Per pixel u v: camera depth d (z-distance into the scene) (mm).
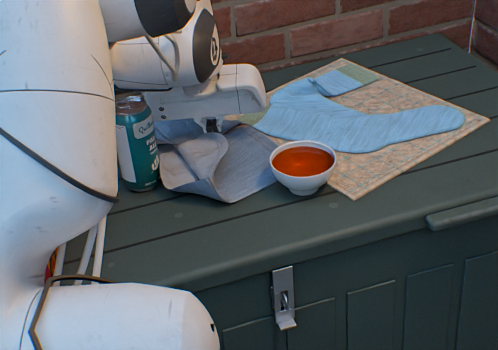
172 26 641
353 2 1555
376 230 1113
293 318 1154
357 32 1596
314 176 1123
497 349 1393
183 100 1219
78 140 529
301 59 1590
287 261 1089
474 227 1195
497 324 1345
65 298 535
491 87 1411
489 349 1378
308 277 1139
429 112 1331
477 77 1446
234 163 1260
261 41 1534
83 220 543
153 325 515
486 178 1180
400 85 1436
